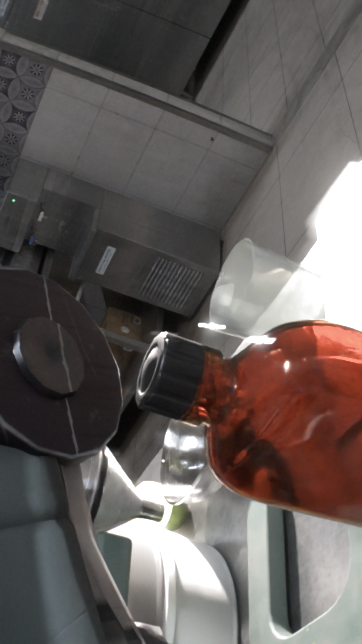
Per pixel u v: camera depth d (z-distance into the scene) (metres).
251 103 4.545
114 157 3.926
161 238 3.907
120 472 0.466
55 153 3.915
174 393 0.288
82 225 3.930
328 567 0.517
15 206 3.699
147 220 3.951
